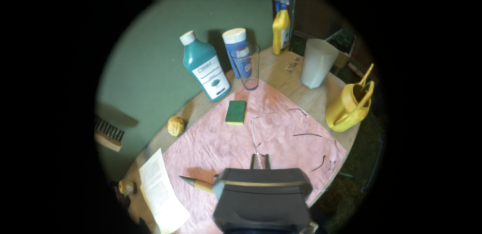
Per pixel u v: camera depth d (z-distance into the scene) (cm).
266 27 36.4
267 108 31.4
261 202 6.7
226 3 20.2
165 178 27.7
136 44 13.7
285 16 26.2
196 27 22.1
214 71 27.2
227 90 36.4
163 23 15.1
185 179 24.5
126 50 12.4
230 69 43.8
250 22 30.7
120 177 29.8
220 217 5.5
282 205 6.1
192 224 19.6
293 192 7.1
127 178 31.1
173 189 25.7
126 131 25.4
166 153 32.2
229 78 41.4
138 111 26.2
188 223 19.8
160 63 22.9
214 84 30.6
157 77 25.1
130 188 23.7
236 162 26.3
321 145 22.9
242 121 28.6
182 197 24.1
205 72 25.6
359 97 18.7
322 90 29.9
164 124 38.8
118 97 17.6
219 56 35.5
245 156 26.6
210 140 30.8
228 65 41.5
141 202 24.2
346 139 21.2
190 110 38.4
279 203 6.3
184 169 28.2
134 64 16.8
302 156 23.2
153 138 37.3
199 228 18.9
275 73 37.4
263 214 5.6
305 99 29.9
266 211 5.8
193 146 31.1
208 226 19.1
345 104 16.7
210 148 29.6
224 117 33.3
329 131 23.9
